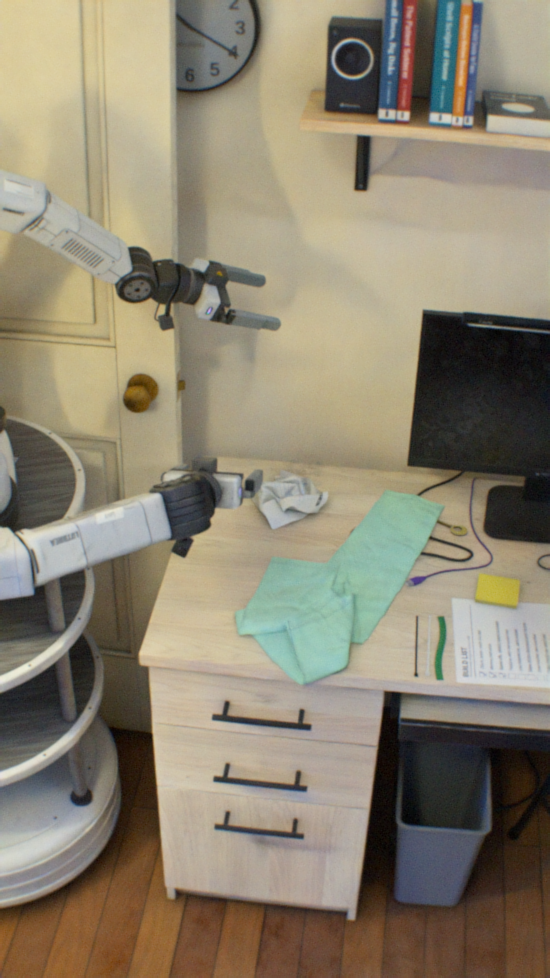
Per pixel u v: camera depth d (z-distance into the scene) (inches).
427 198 79.89
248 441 93.72
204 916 87.17
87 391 83.61
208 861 83.61
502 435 80.42
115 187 73.98
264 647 71.96
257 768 76.65
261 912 87.68
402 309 85.20
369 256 83.08
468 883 90.34
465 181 78.76
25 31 68.76
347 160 79.03
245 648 71.95
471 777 91.12
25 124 72.51
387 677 69.95
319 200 81.05
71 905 87.47
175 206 75.19
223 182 81.14
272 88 76.63
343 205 81.04
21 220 64.73
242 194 81.51
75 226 66.78
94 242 68.04
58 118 71.95
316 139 78.41
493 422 79.91
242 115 78.03
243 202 81.86
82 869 87.46
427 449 81.91
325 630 72.23
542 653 71.98
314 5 72.85
